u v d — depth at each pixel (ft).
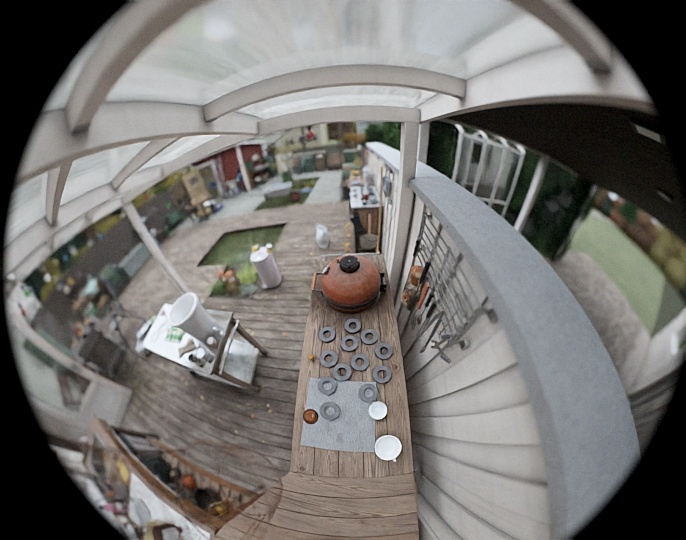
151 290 8.537
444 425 1.932
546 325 0.827
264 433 3.745
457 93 1.163
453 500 0.939
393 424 2.125
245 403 4.422
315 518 0.945
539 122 1.792
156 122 0.674
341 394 2.568
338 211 14.134
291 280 8.722
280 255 10.289
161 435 2.547
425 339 3.483
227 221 15.342
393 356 3.036
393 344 3.216
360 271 3.687
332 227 12.251
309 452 1.815
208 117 1.273
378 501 1.169
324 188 19.118
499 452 0.789
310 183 21.565
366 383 2.694
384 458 1.588
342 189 15.476
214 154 18.044
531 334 0.839
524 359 0.799
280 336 6.484
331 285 3.642
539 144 3.470
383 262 4.940
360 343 3.285
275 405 4.507
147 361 4.700
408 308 3.580
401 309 5.732
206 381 5.021
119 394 2.511
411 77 1.128
